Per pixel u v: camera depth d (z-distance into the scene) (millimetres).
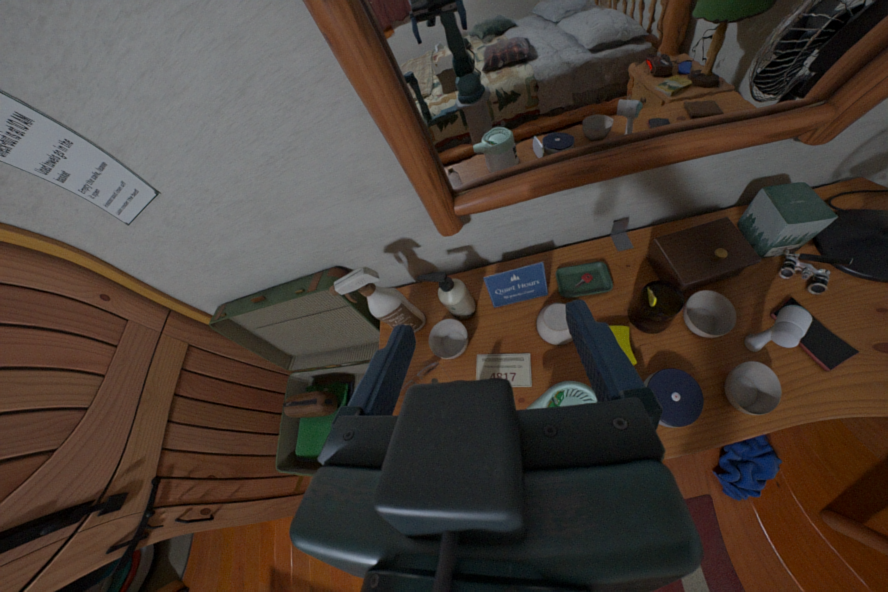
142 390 696
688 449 404
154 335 773
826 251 427
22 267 491
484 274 731
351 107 374
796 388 368
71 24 229
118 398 609
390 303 584
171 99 305
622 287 586
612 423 71
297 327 945
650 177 517
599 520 51
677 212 612
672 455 410
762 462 783
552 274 662
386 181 500
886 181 516
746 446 847
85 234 494
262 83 322
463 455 54
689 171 501
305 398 967
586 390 416
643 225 653
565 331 544
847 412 325
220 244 604
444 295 604
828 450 761
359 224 595
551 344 584
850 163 461
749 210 494
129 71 262
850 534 649
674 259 498
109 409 579
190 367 887
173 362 822
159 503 629
